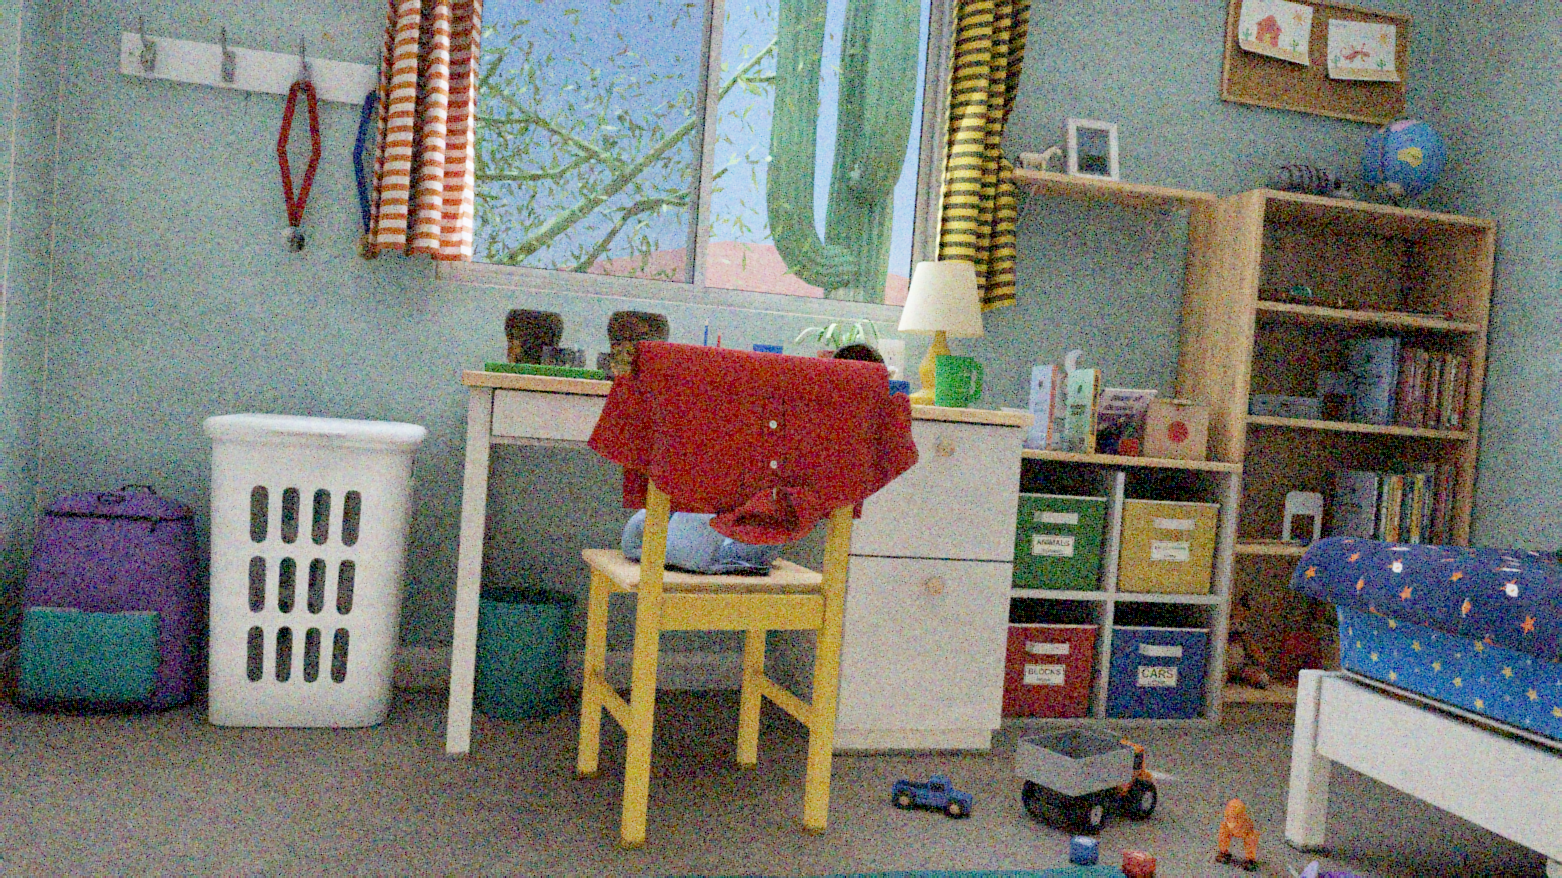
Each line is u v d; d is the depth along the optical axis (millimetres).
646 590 1689
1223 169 2960
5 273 2129
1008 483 2267
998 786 2129
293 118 2428
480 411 2038
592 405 2066
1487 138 2900
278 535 2125
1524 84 2804
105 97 2342
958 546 2247
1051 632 2575
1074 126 2775
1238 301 2719
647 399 1651
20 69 2130
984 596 2265
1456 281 2918
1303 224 2973
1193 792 2180
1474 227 2849
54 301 2336
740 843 1761
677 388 1637
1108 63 2870
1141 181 2906
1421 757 1680
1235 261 2740
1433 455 2954
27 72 2161
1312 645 2901
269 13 2408
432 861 1611
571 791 1934
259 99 2411
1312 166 2831
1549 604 1455
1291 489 3024
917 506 2223
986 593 2266
